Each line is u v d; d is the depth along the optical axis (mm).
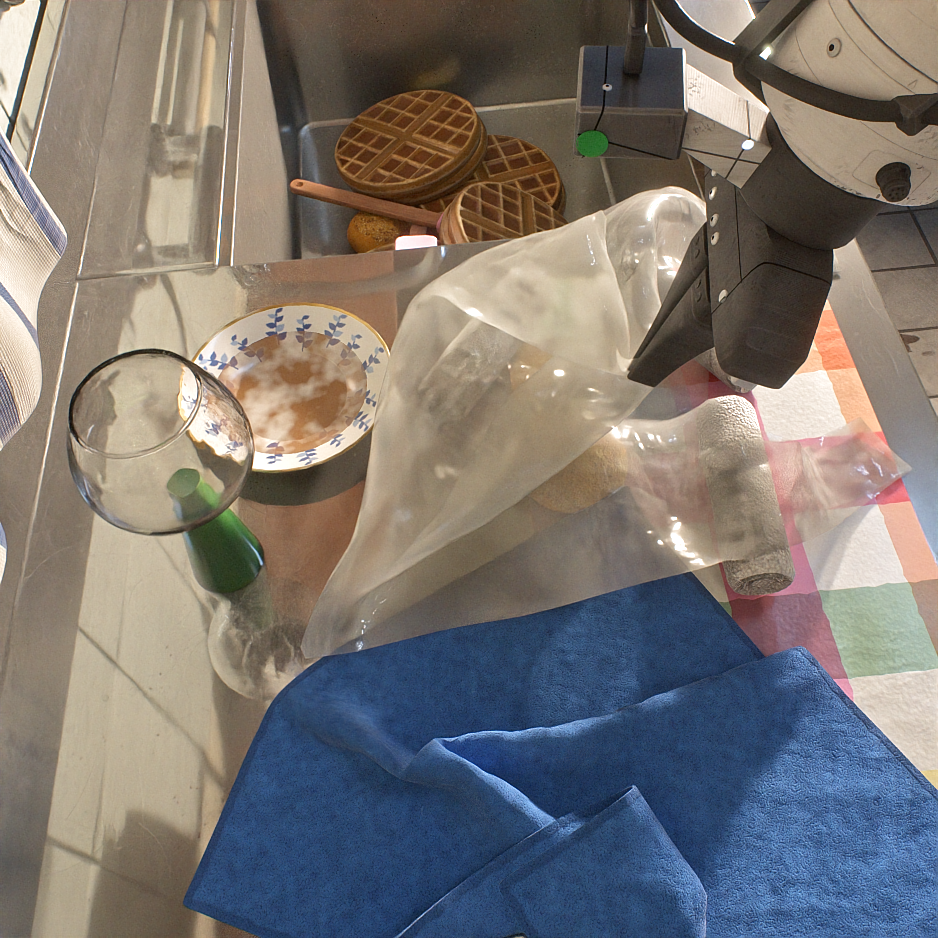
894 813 479
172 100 832
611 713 492
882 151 327
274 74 1088
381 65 1155
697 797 487
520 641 538
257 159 927
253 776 502
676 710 497
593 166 1148
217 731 519
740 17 866
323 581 567
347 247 1088
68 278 699
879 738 499
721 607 544
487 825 474
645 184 970
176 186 769
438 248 718
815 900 458
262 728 517
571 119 1198
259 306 693
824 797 484
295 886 472
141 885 477
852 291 677
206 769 507
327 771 502
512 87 1197
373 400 620
